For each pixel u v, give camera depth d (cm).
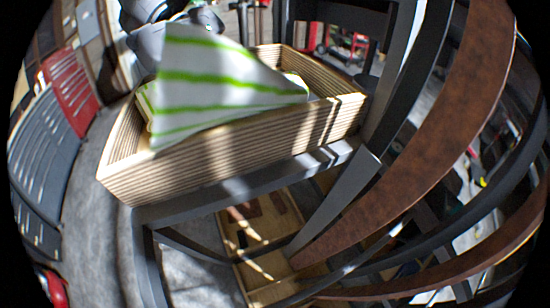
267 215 73.7
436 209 27.1
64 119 66.0
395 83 17.1
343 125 23.7
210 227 73.4
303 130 20.6
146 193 16.2
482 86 5.2
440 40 7.5
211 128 15.7
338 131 24.3
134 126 21.8
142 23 16.3
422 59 10.1
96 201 70.1
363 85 87.1
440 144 10.5
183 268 58.1
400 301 32.9
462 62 6.4
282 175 21.3
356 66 225.7
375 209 19.2
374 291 16.9
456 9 6.7
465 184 86.0
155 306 9.3
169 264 58.0
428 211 17.1
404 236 46.9
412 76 11.7
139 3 13.3
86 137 105.5
